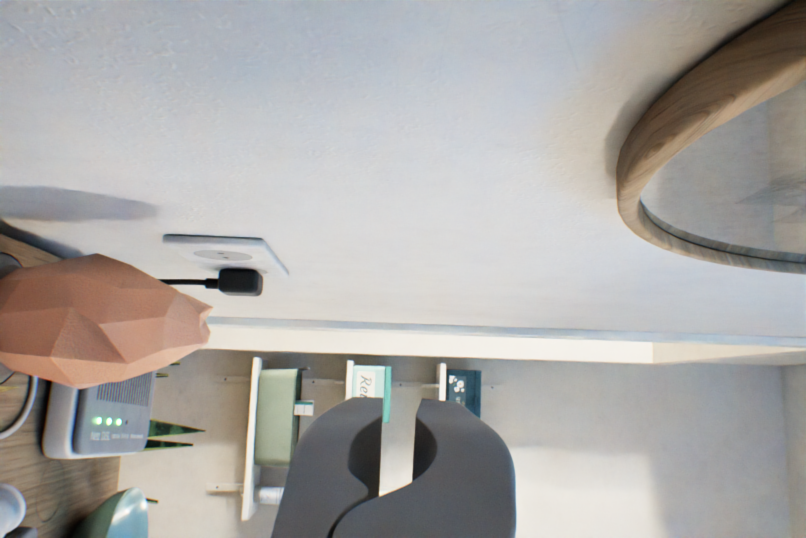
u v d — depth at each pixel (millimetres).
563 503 2440
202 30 247
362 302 1034
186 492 2381
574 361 2392
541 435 2475
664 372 2536
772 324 1164
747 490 2480
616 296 888
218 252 618
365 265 717
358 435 234
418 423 250
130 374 498
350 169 401
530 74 274
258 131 345
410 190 440
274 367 2466
